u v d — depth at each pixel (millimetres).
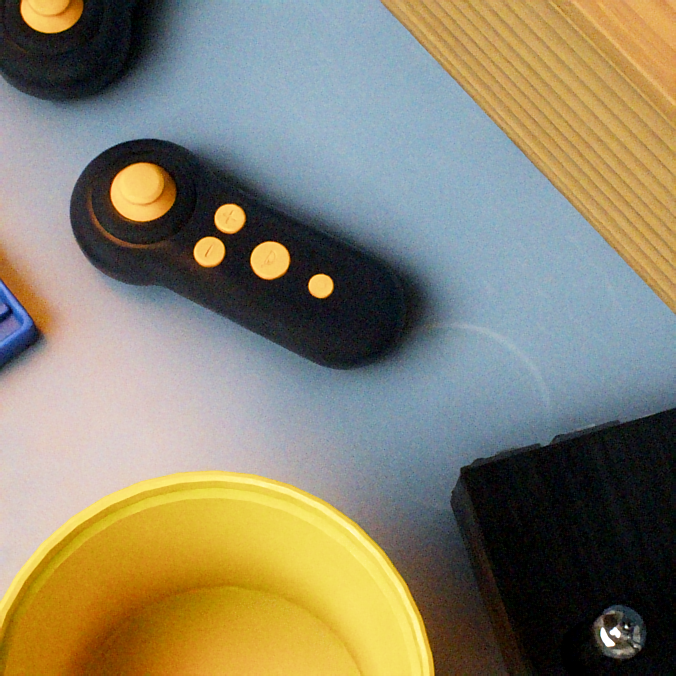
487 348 591
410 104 627
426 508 567
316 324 560
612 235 123
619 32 105
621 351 592
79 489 565
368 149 619
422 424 579
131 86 626
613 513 527
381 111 626
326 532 460
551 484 530
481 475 530
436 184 615
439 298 597
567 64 112
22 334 570
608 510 527
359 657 531
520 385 586
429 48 129
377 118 624
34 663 473
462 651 549
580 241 608
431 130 623
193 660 542
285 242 571
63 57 596
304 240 572
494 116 127
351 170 616
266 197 610
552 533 524
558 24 109
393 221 608
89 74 601
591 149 117
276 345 588
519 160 620
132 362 584
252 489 460
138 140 588
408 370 586
